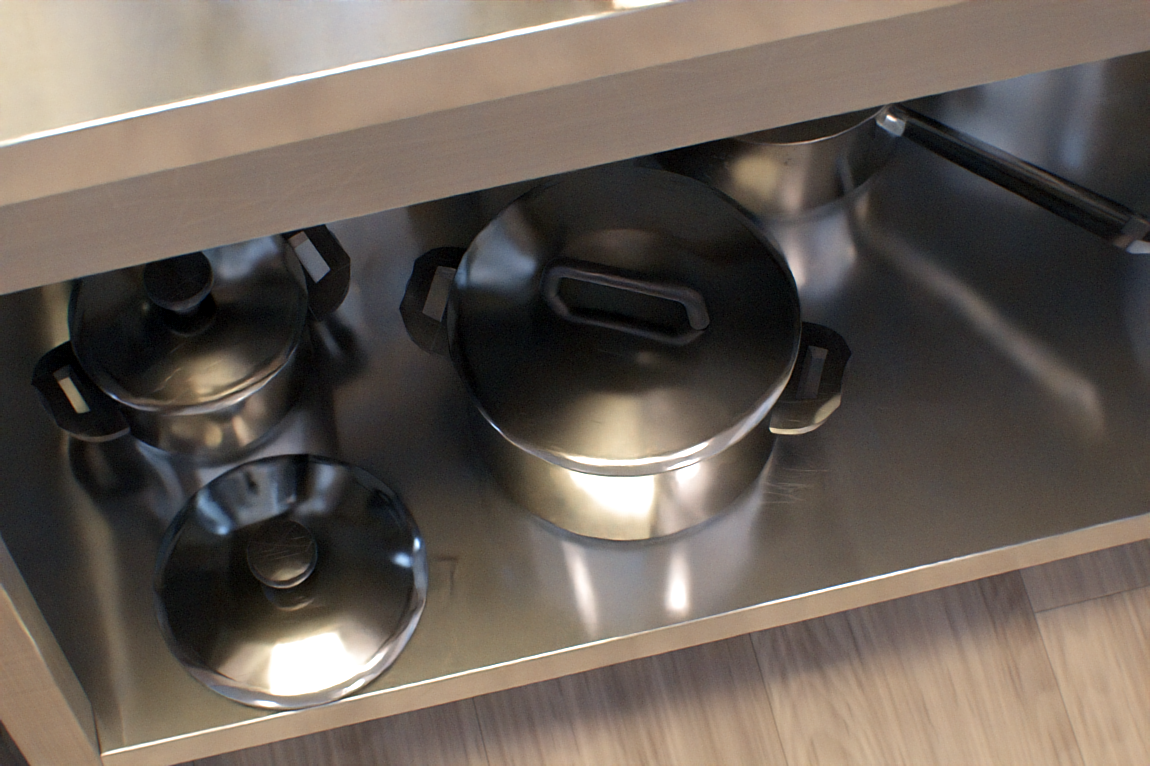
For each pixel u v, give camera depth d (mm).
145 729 1522
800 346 1529
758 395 1487
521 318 1503
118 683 1536
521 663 1540
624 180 1554
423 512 1583
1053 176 1562
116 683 1536
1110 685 1741
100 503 1590
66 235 1031
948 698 1739
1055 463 1591
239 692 1522
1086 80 1719
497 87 977
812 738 1728
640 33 968
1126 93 1714
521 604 1555
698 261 1517
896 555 1565
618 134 1064
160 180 1013
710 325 1497
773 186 1632
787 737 1729
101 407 1558
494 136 1043
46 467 1602
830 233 1668
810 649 1757
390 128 1020
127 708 1528
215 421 1553
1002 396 1612
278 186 1037
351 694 1530
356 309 1649
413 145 1035
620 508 1518
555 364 1488
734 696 1743
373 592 1542
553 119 1043
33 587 1565
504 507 1584
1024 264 1655
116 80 944
